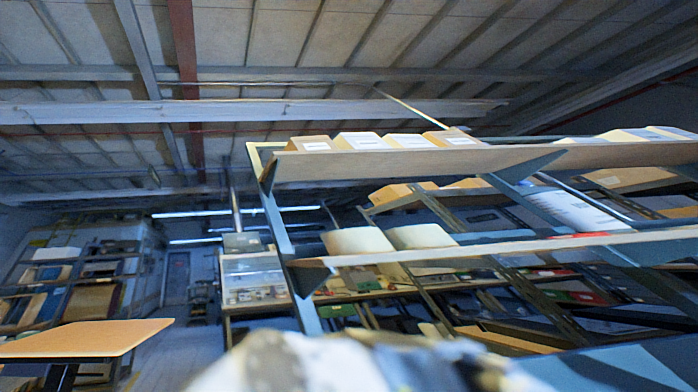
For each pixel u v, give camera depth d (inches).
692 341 17.47
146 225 206.32
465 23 71.89
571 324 24.16
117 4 44.92
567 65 90.62
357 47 76.07
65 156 132.81
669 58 60.86
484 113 80.22
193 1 60.28
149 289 206.16
